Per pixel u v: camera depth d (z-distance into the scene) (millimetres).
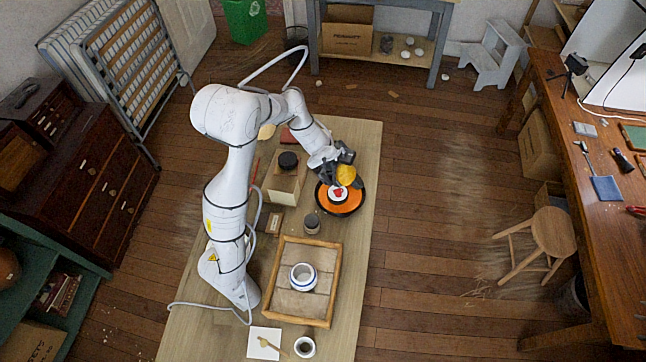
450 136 2373
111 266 1887
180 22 2527
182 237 1996
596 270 1032
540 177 2107
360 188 1136
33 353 1360
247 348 935
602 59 1700
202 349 932
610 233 1097
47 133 1428
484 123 2441
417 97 2607
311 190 1239
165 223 2053
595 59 1711
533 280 1748
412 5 2080
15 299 1281
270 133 1354
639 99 1415
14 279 1300
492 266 1818
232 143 520
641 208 1135
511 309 1667
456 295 1741
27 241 1467
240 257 728
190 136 2459
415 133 2395
